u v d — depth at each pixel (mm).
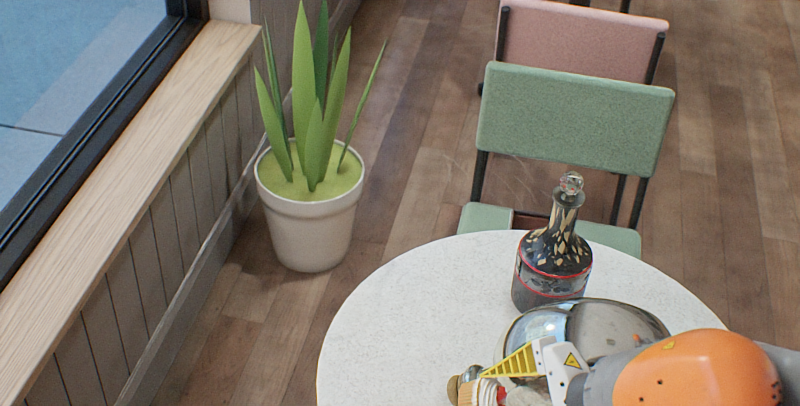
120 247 1859
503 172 3009
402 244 2720
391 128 3167
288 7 2868
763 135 3250
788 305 2601
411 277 1569
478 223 2119
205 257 2466
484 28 3732
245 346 2391
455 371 1417
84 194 1948
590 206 2897
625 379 880
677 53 3661
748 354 801
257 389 2286
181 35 2429
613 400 890
